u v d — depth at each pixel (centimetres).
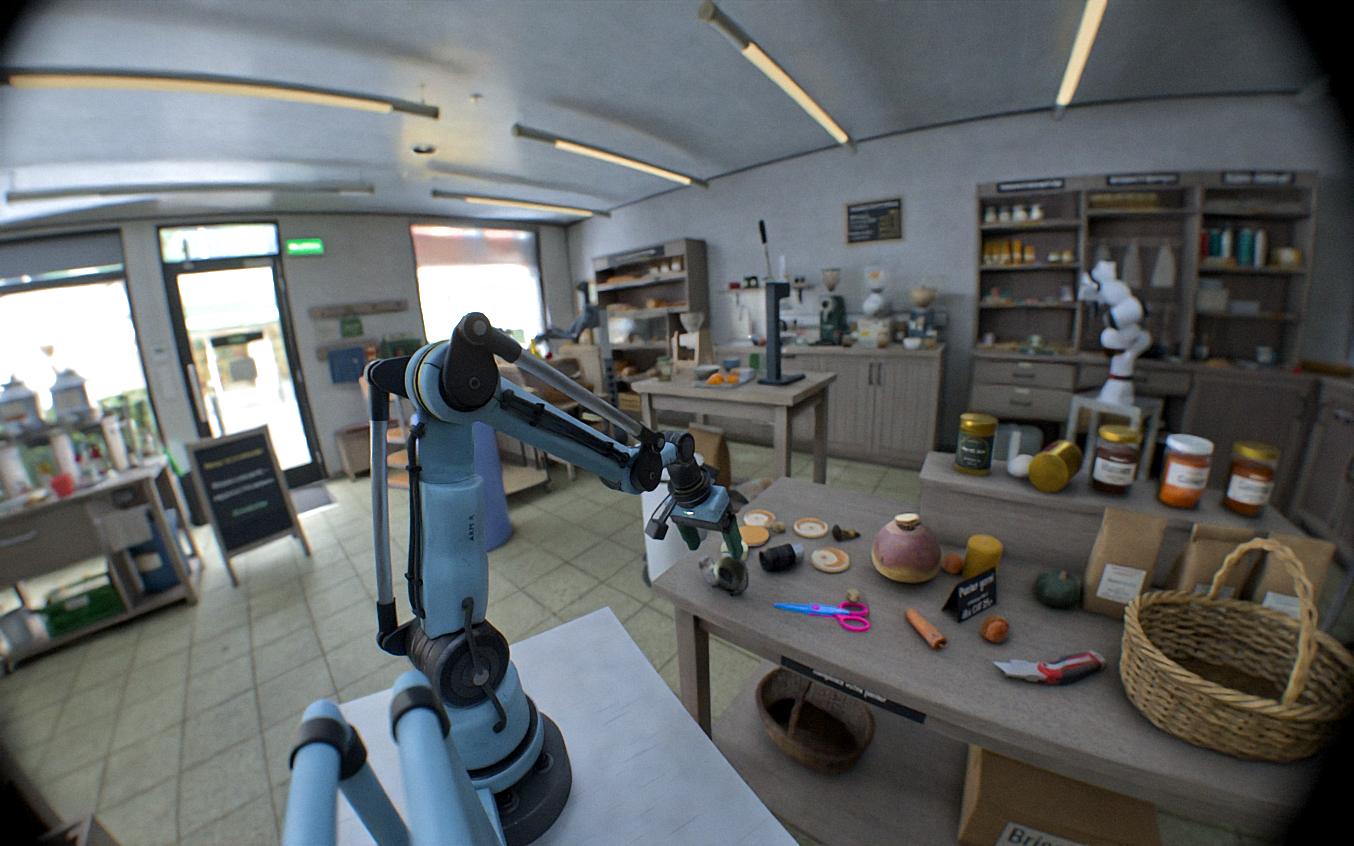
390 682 142.3
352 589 201.7
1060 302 236.0
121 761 88.6
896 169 298.8
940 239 292.0
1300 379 135.5
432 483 33.8
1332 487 115.9
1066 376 228.4
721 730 97.7
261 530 215.8
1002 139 245.3
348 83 166.9
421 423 33.4
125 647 140.5
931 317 290.5
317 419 363.7
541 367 35.1
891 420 296.1
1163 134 179.1
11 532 111.4
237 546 203.4
